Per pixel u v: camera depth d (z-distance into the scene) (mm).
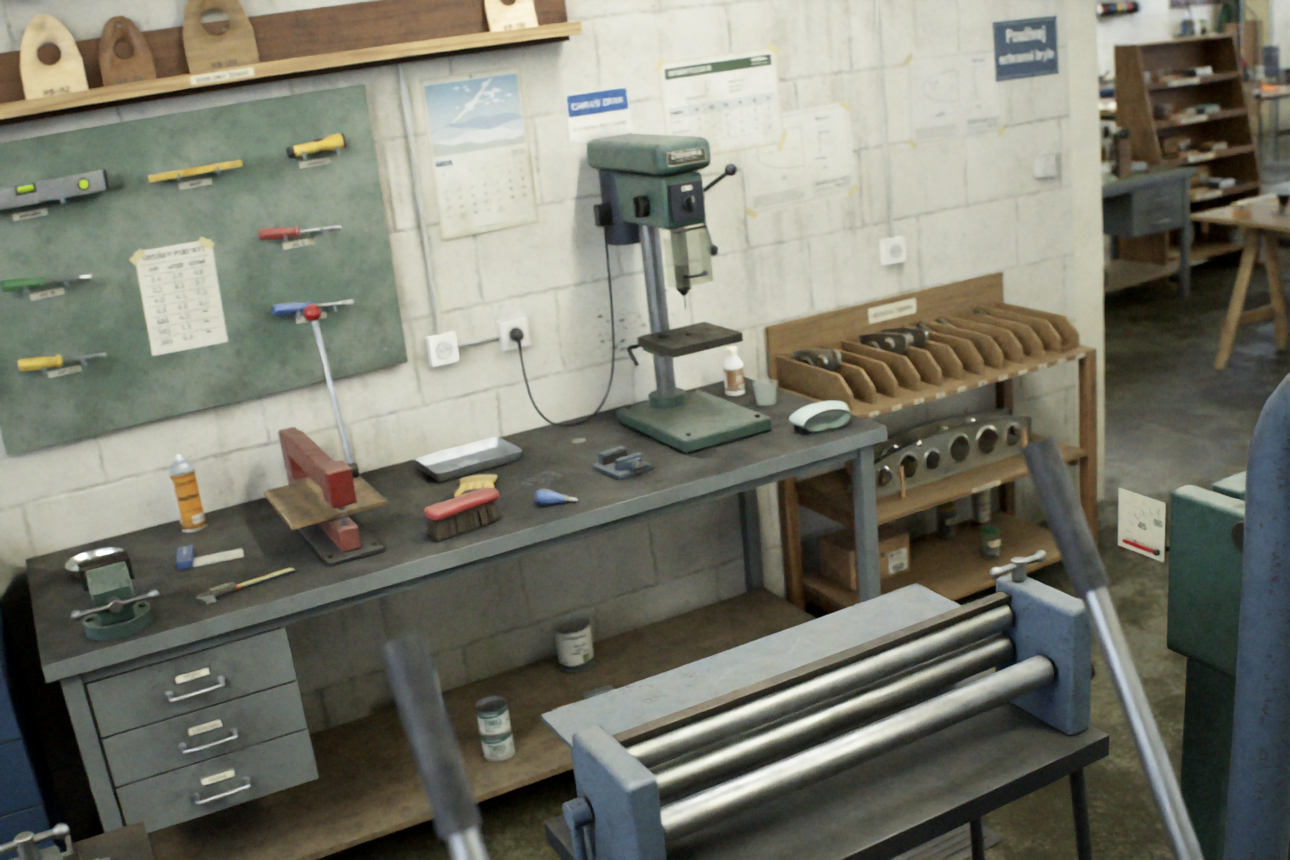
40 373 3266
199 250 3380
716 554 4376
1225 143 8459
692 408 3815
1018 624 2169
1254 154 8543
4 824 2894
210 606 2926
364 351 3646
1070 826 3206
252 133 3374
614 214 3793
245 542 3296
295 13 3346
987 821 3275
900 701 2088
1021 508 4971
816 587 4438
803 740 2013
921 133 4371
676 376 4155
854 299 4399
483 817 3567
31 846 1562
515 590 4067
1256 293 8016
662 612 4331
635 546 4227
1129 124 8300
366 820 3300
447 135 3646
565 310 3931
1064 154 4682
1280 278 6610
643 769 1766
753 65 4028
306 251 3509
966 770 2068
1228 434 5699
